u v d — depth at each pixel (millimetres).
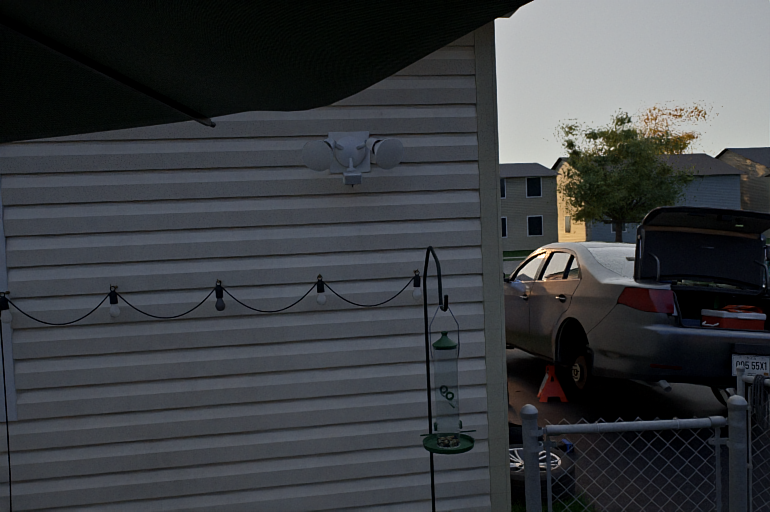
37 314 2331
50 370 2346
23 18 870
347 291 2488
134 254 2369
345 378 2500
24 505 2352
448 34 669
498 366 2577
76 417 2376
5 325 2313
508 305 7382
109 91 1116
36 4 775
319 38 684
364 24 657
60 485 2373
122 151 2351
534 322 6548
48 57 985
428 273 2527
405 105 2499
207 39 730
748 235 5360
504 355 2579
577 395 6499
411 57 709
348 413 2506
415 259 2520
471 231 2544
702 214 4997
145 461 2406
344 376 2502
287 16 654
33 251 2320
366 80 761
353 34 674
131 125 1252
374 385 2516
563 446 4900
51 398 2353
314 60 726
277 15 655
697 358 4610
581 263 5743
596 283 5309
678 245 5241
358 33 672
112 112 1187
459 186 2530
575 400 6320
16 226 2308
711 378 4681
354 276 2487
